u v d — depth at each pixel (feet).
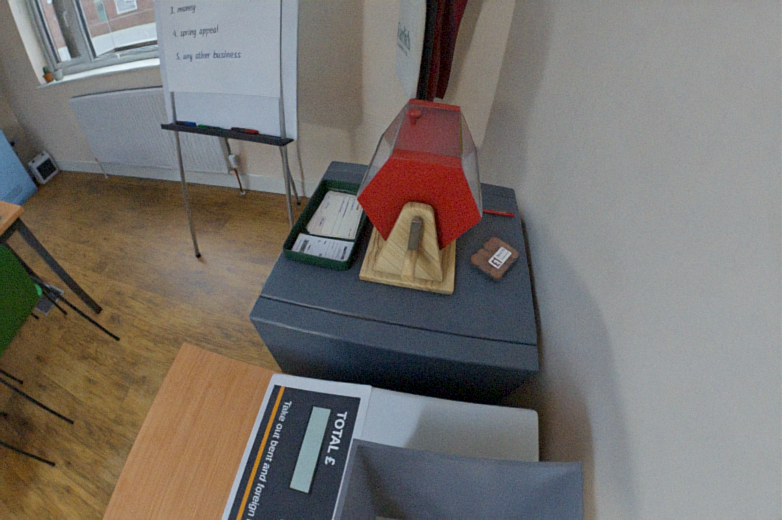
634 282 0.998
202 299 4.718
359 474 0.628
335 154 5.701
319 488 0.786
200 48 3.071
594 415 1.043
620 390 0.934
